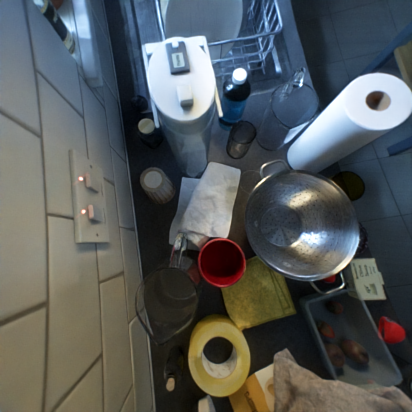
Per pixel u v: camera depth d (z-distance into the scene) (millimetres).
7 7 256
